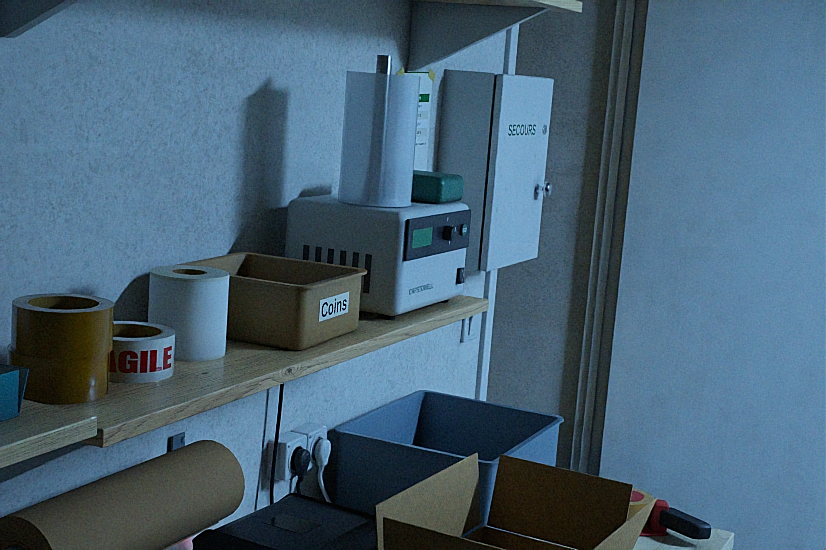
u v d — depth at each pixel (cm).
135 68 163.3
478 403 248.0
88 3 153.4
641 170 380.9
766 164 365.8
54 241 153.9
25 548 141.1
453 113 250.6
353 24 214.2
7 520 142.1
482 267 251.8
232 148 186.2
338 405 229.0
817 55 356.4
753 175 367.6
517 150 257.6
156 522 155.9
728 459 380.7
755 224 369.1
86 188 157.9
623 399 391.9
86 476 165.9
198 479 165.2
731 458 380.3
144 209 169.1
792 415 371.4
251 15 185.8
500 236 255.6
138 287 170.3
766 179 366.3
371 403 241.5
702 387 381.3
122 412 130.5
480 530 183.2
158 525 156.2
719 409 380.0
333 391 226.5
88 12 153.6
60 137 152.2
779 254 367.3
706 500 385.0
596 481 177.8
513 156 256.0
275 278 185.2
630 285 386.6
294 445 208.2
